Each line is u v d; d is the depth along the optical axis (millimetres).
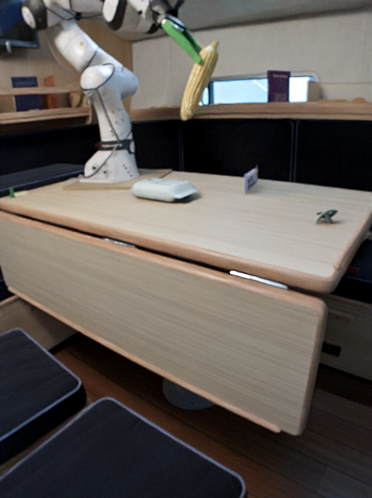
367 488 853
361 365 1165
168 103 2078
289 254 573
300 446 1001
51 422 674
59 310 985
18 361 790
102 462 541
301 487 878
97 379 1328
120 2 765
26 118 1491
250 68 1786
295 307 498
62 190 1155
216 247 617
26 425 634
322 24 1524
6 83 1546
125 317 780
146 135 1946
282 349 539
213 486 501
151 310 711
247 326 568
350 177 1380
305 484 885
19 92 1438
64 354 1476
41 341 1387
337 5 1400
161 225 745
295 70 1662
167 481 510
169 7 732
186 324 660
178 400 1201
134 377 1334
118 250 711
